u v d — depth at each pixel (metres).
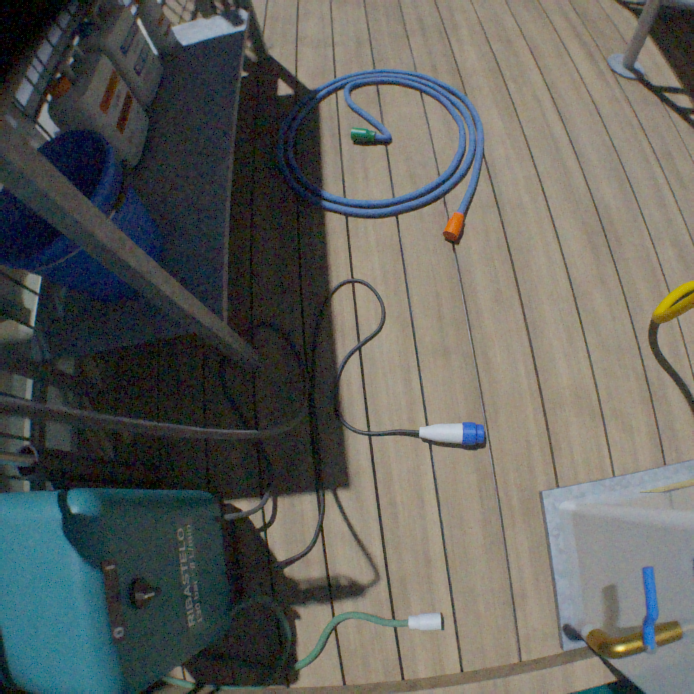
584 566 0.749
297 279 1.040
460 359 0.990
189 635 0.600
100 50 0.711
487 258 1.048
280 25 1.293
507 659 0.837
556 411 0.960
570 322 1.008
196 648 0.617
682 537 0.427
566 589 0.843
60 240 0.543
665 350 0.991
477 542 0.898
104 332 0.783
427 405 0.966
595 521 0.683
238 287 1.039
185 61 0.972
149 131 0.908
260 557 0.892
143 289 0.541
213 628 0.683
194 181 0.862
